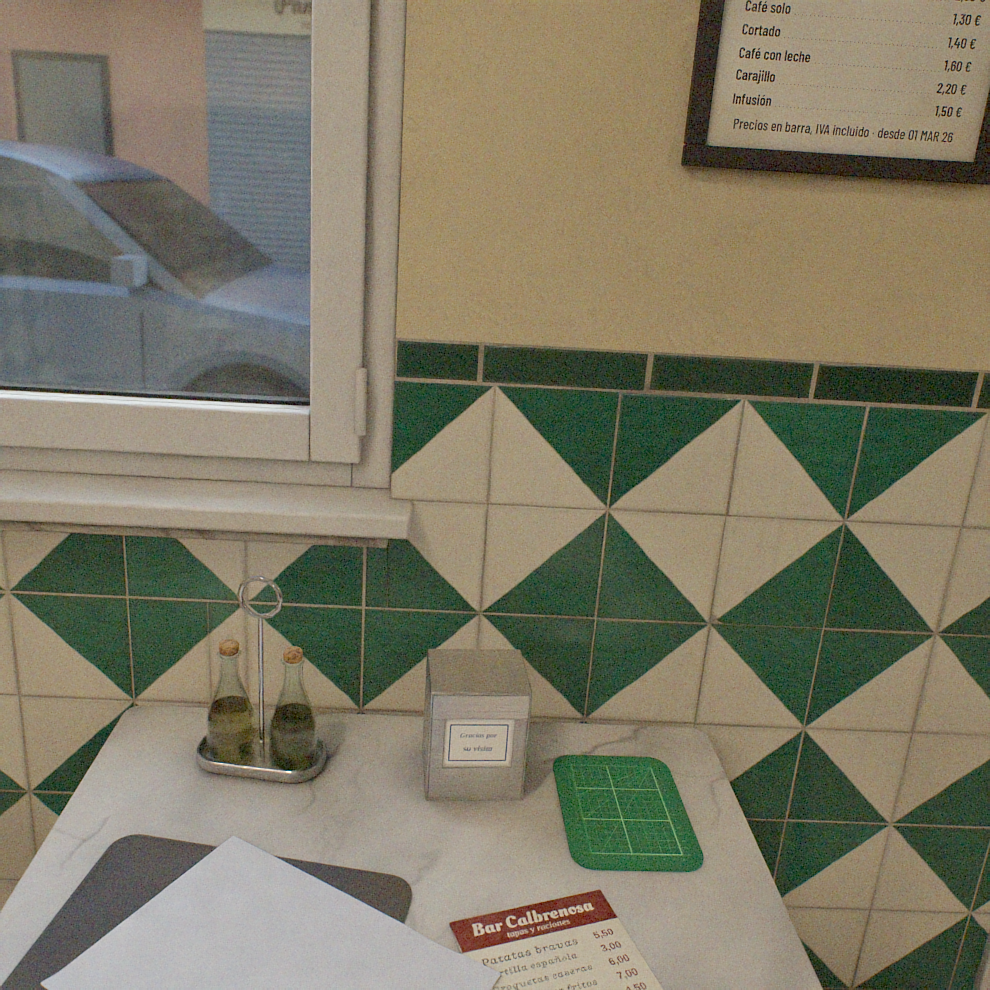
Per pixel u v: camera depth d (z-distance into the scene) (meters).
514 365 1.078
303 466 1.148
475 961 0.759
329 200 1.029
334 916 0.797
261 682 0.973
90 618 1.169
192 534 1.114
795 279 1.053
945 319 1.070
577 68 0.980
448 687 0.926
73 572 1.149
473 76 0.981
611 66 0.980
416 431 1.100
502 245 1.036
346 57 0.984
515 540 1.146
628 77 0.984
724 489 1.130
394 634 1.184
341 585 1.161
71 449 1.136
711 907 0.837
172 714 1.078
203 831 0.893
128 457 1.140
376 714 1.220
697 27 0.970
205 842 0.879
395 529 1.074
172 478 1.152
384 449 1.143
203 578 1.155
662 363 1.080
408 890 0.832
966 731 1.245
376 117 1.023
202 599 1.165
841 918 1.340
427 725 0.953
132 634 1.177
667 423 1.103
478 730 0.938
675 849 0.904
